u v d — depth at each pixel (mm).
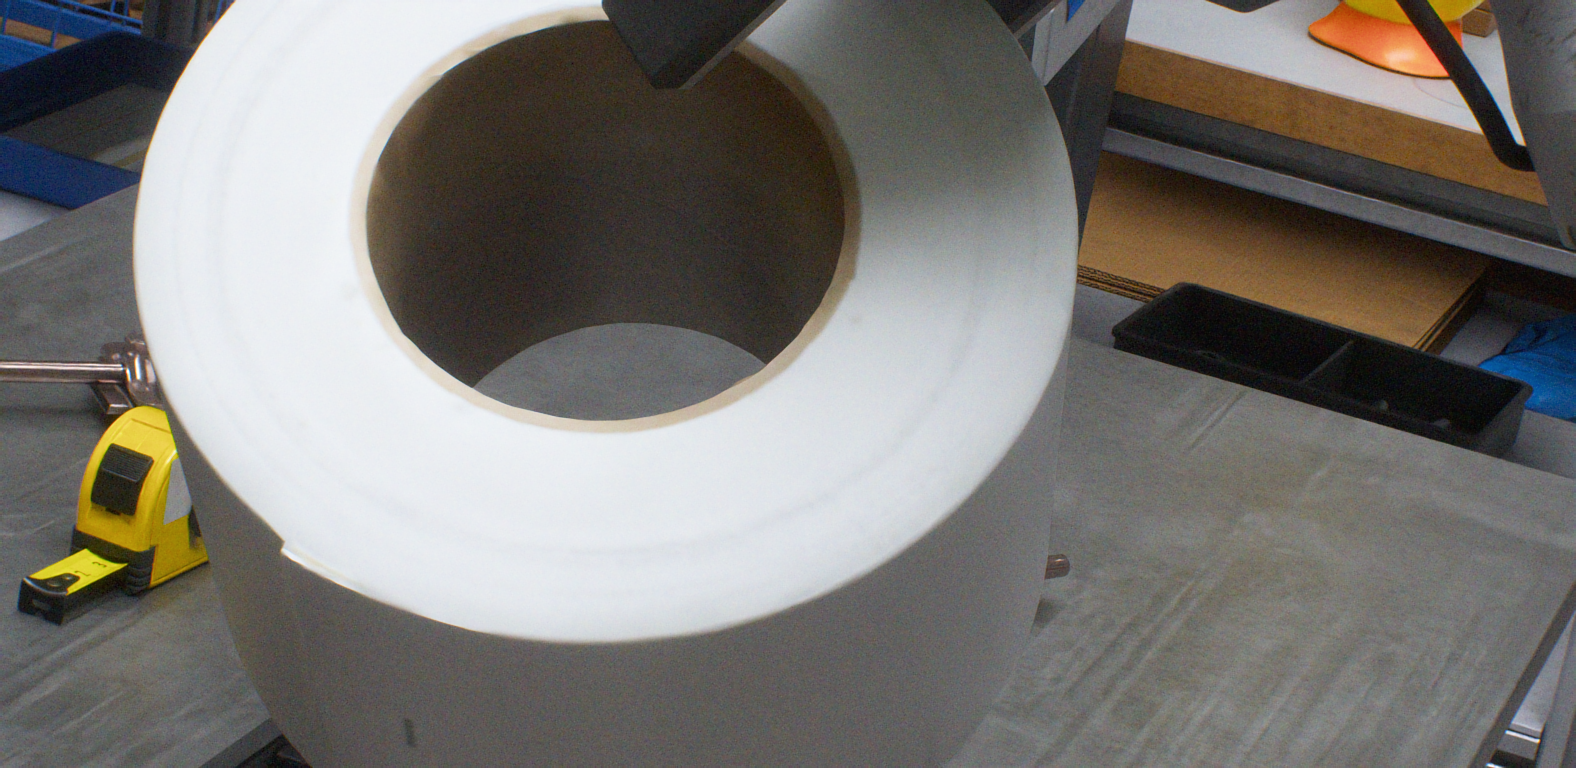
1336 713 1361
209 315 655
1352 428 1650
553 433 644
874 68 677
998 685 731
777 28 681
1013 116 673
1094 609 1410
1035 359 651
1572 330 3878
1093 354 1680
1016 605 711
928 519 637
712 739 664
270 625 681
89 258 1568
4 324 1482
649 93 702
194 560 1299
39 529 1310
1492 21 1917
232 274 659
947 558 652
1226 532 1507
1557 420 2243
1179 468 1566
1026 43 786
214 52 681
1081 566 1447
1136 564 1459
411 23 682
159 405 1389
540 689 643
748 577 632
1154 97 1787
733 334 765
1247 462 1587
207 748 1181
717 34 662
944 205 664
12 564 1280
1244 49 1805
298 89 676
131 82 2347
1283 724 1343
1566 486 1629
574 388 1528
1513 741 1815
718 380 1566
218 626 1264
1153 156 1804
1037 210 664
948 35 681
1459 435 2074
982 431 644
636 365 1565
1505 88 1825
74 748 1165
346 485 640
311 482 640
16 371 1391
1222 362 2117
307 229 662
